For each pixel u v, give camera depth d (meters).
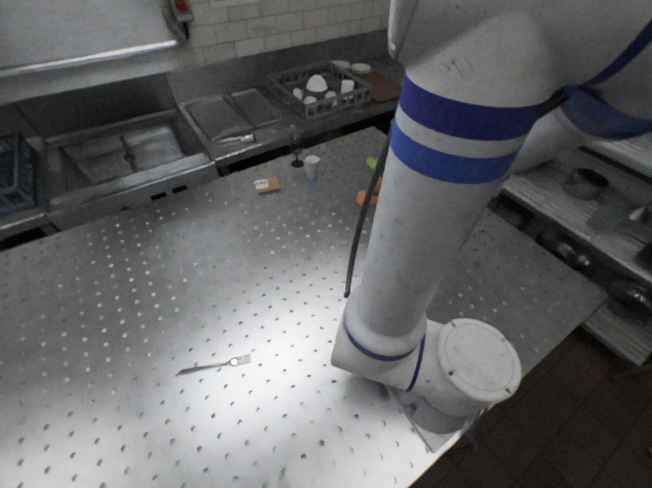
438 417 0.664
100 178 1.767
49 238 1.101
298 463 0.684
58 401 0.756
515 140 0.231
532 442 1.464
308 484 0.660
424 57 0.211
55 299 0.941
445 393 0.557
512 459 1.418
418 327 0.518
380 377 0.588
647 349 1.553
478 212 0.293
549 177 1.774
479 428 1.498
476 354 0.554
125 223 1.156
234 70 1.886
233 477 0.667
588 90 0.245
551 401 1.584
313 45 2.062
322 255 1.073
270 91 1.943
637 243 1.448
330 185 1.327
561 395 1.604
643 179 1.565
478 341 0.570
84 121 1.577
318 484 0.660
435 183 0.261
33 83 0.931
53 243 1.086
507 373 0.533
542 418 1.532
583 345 1.785
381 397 0.776
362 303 0.486
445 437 0.707
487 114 0.209
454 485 1.352
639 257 1.369
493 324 0.913
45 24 0.864
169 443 0.704
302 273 1.021
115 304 0.933
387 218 0.330
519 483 1.361
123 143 1.615
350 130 2.822
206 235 1.124
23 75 0.908
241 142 1.557
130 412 0.743
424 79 0.219
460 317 0.926
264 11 1.771
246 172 1.379
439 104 0.219
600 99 0.238
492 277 1.025
